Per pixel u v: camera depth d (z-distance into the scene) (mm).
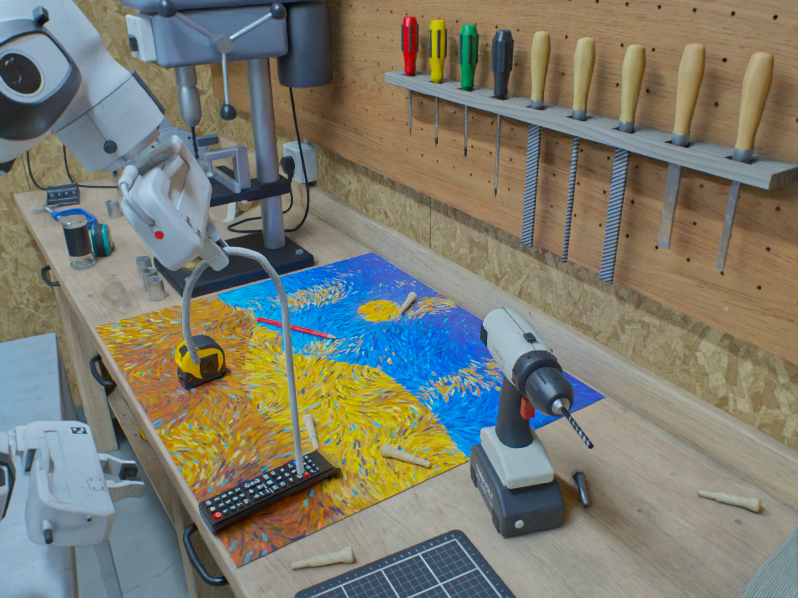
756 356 932
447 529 904
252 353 1281
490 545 879
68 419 1385
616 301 1111
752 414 959
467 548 871
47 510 718
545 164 1124
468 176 1294
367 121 1538
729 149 849
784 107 792
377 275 1561
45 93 570
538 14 1057
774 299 860
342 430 1081
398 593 813
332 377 1209
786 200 817
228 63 2109
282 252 1614
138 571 2000
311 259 1602
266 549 876
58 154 2169
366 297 1469
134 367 1246
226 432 1081
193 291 1474
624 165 947
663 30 892
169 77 2262
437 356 1263
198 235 666
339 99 1615
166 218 631
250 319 1393
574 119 991
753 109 777
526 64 1103
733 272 897
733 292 904
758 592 808
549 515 886
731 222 840
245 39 1388
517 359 820
